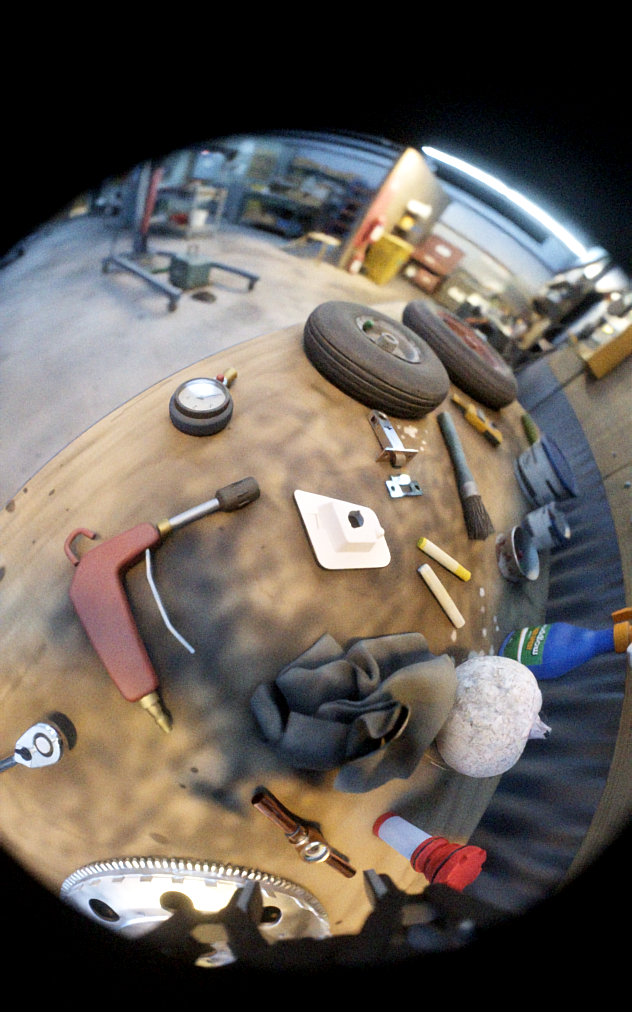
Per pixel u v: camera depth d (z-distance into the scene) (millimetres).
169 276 1512
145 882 90
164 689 183
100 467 214
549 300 1081
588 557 465
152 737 167
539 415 1051
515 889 128
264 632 225
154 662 187
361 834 186
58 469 197
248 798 173
